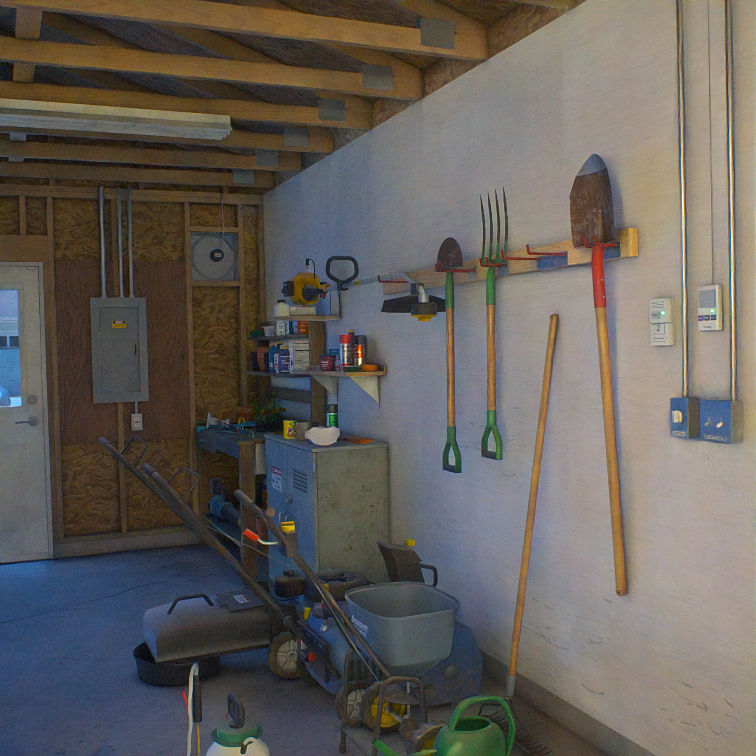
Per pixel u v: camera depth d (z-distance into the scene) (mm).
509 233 3529
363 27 3413
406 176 4385
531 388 3423
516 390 3523
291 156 5844
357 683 3314
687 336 2613
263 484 6384
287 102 5072
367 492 4660
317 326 5532
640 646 2879
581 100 3066
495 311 3650
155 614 3935
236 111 4458
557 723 3317
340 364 4794
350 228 5096
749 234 2402
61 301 6164
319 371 4971
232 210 6717
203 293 6646
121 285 6262
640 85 2784
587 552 3128
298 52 4372
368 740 3213
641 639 2873
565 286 3195
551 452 3313
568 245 3103
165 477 6566
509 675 3195
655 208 2743
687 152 2606
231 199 6622
